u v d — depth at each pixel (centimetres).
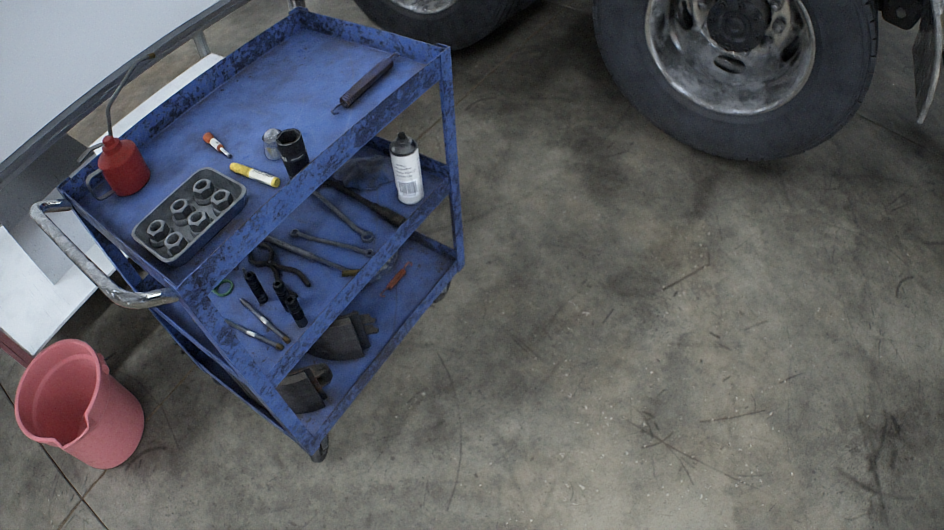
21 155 113.6
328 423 138.2
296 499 141.8
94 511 135.6
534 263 188.7
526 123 232.9
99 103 129.3
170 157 103.0
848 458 143.2
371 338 156.9
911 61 281.5
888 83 262.9
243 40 286.3
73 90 118.8
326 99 111.8
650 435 151.8
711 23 179.9
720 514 137.0
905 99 254.4
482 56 265.1
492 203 205.4
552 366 165.7
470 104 241.4
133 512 136.5
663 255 190.0
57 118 118.4
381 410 157.9
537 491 143.3
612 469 146.3
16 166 114.1
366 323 146.3
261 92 114.6
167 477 143.7
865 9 133.4
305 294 124.4
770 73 186.8
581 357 167.3
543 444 151.2
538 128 230.9
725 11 173.5
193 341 113.7
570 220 200.0
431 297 161.8
